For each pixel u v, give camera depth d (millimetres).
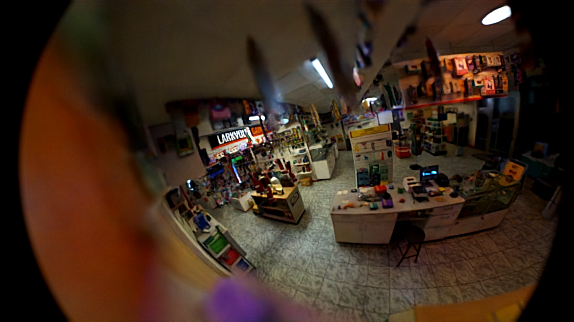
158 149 736
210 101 899
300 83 1465
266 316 115
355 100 370
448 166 1633
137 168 160
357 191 1700
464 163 1236
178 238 658
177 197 952
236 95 1171
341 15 340
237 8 216
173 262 309
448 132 2304
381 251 1186
